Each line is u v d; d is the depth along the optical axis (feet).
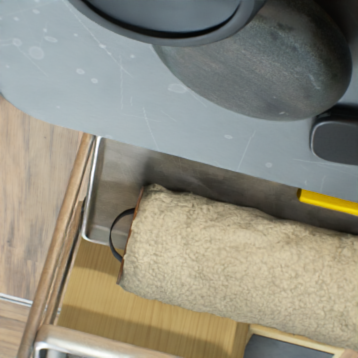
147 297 6.074
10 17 1.612
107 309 7.465
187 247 5.862
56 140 6.923
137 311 7.491
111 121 1.807
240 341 7.499
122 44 1.612
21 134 6.950
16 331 10.182
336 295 5.872
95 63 1.670
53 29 1.616
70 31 1.611
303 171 1.816
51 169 7.273
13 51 1.688
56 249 5.388
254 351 7.883
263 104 1.499
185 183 6.154
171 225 5.885
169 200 5.980
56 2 1.557
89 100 1.765
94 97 1.754
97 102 1.765
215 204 6.041
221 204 6.047
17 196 7.730
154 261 5.857
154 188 6.072
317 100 1.468
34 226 8.103
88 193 6.287
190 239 5.856
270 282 5.882
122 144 5.925
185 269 5.871
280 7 1.365
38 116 1.842
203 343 7.452
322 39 1.393
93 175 6.086
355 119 1.616
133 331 7.418
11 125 6.878
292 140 1.741
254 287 5.874
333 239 6.025
